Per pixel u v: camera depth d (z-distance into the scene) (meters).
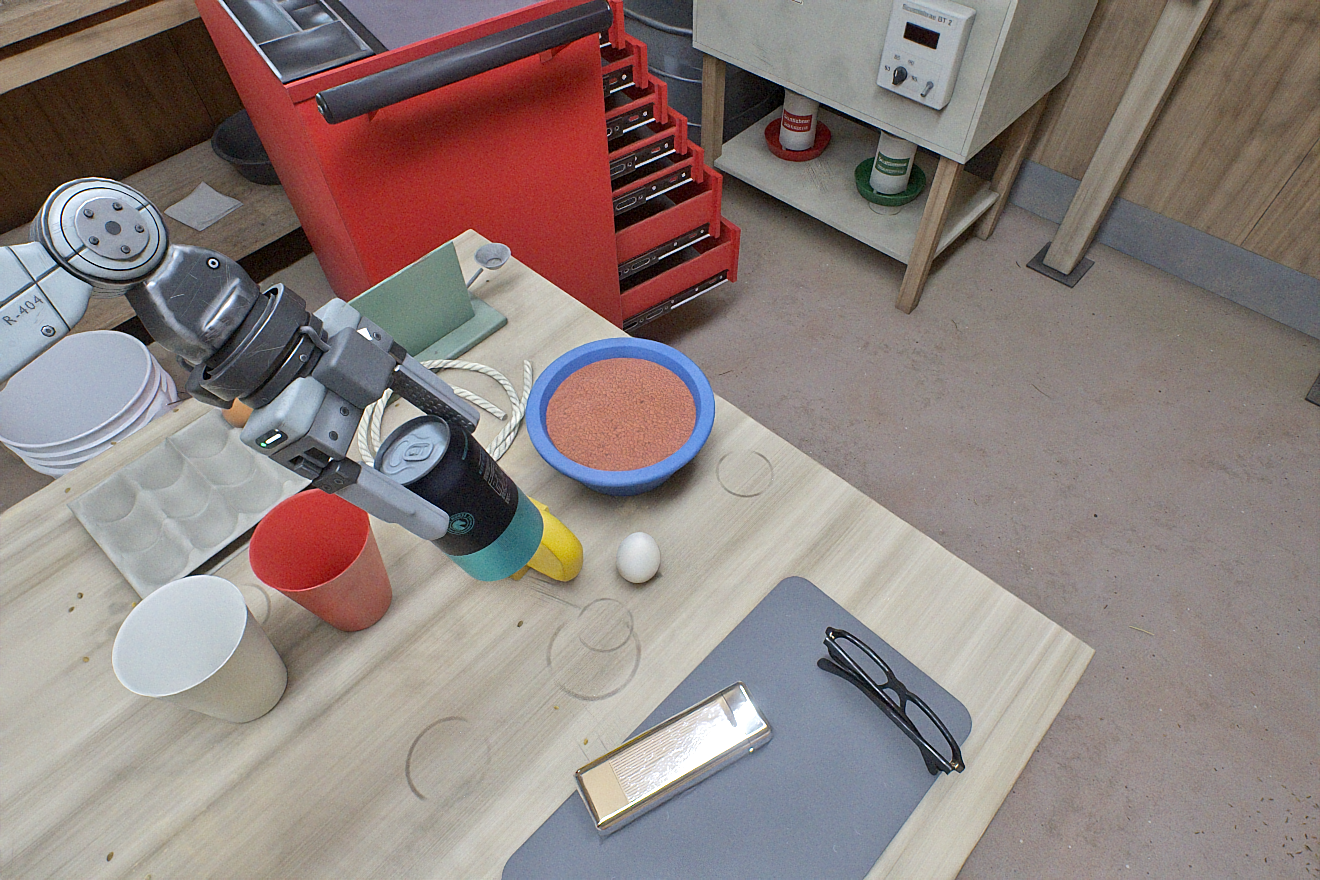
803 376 1.982
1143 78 1.751
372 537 0.640
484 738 0.641
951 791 0.609
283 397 0.338
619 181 1.564
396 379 0.412
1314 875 1.296
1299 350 1.999
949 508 1.738
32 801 0.619
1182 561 1.648
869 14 1.643
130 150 2.184
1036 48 1.640
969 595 0.708
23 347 0.281
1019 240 2.281
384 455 0.420
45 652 0.694
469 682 0.669
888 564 0.728
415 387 0.415
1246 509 1.721
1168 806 1.365
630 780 0.591
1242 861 1.311
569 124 1.260
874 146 2.309
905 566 0.727
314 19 1.114
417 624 0.702
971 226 2.324
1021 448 1.833
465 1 1.140
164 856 0.593
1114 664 1.518
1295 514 1.710
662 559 0.737
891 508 1.741
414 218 1.208
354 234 1.167
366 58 1.034
